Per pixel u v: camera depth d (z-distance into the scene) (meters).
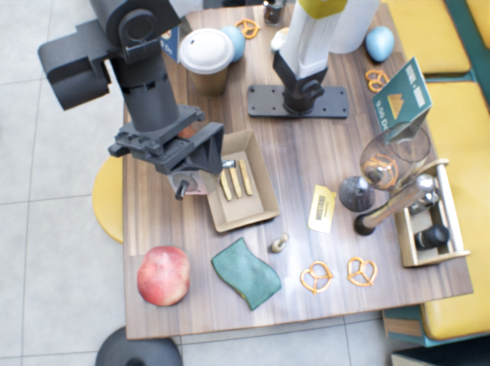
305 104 0.658
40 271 1.307
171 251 0.550
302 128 0.694
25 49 1.623
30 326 1.244
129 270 0.603
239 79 0.725
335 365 1.235
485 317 0.860
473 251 0.912
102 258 1.331
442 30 1.150
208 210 0.639
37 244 1.339
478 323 0.857
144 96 0.379
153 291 0.521
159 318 0.580
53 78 0.322
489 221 0.945
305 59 0.519
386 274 0.611
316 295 0.598
